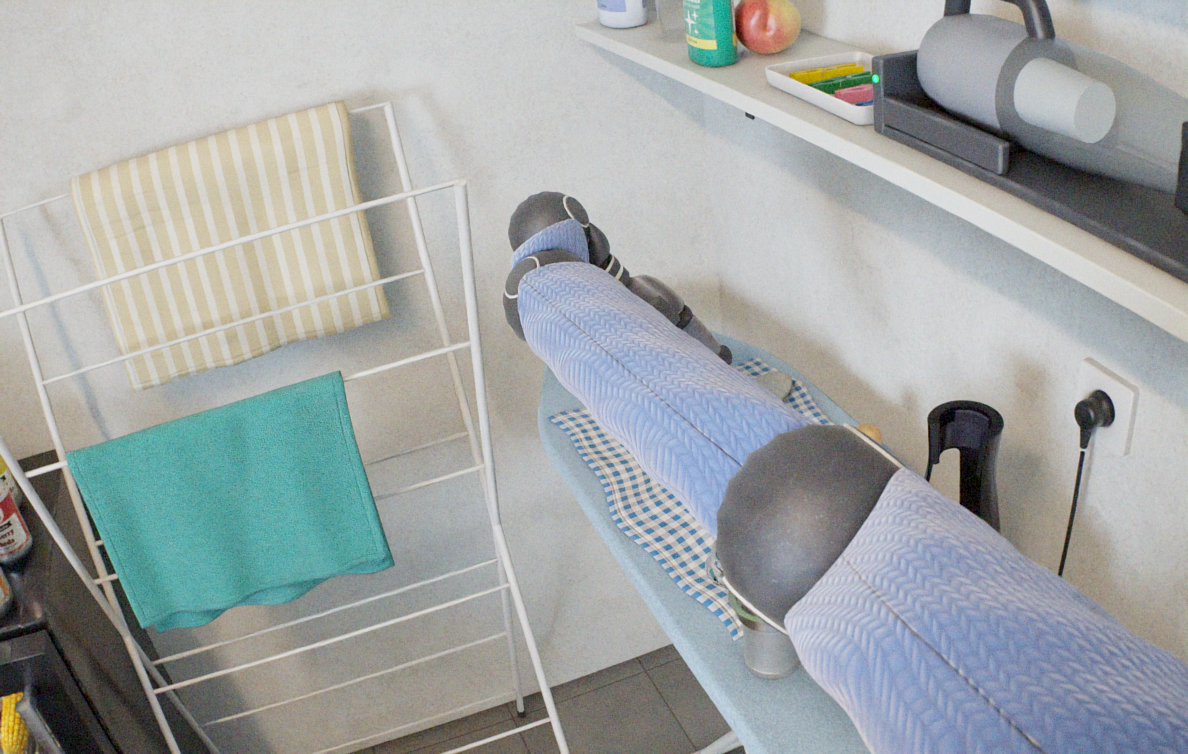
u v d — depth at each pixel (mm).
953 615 381
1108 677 316
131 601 1252
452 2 1526
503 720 2125
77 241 1453
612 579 2127
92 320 1512
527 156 1680
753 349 1572
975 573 403
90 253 1377
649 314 781
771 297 1729
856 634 426
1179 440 926
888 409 1469
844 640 434
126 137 1420
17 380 1498
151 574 1260
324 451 1281
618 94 1692
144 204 1378
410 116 1579
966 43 849
